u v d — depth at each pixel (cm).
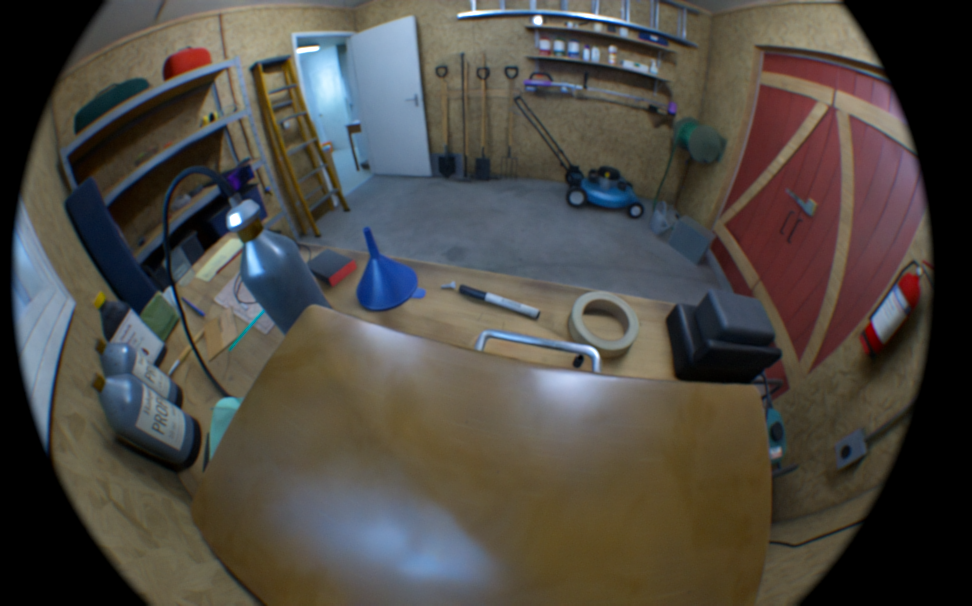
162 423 14.2
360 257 51.9
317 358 22.7
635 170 248.2
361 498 13.6
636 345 33.4
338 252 53.9
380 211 255.2
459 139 290.0
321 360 22.6
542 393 19.8
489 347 35.4
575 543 10.6
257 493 11.9
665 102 182.7
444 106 257.2
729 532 6.6
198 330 37.1
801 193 67.2
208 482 10.7
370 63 225.9
